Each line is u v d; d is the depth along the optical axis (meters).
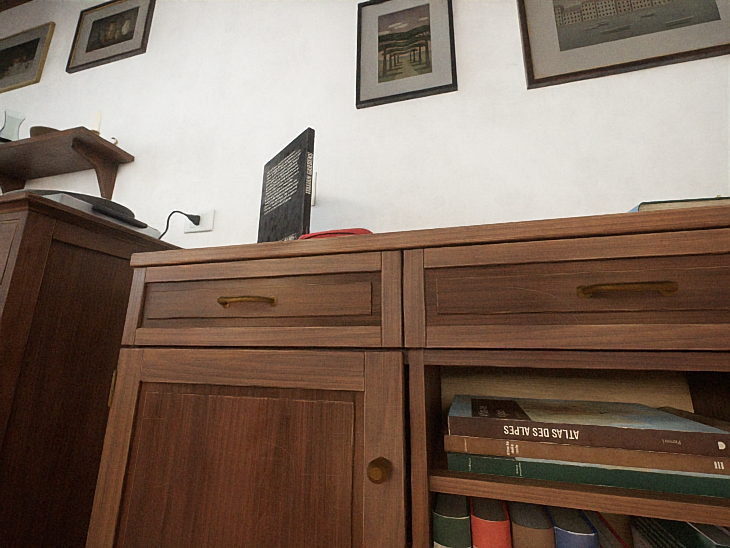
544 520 0.455
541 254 0.452
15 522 0.637
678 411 0.631
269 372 0.518
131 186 1.304
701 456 0.427
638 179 0.828
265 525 0.471
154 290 0.625
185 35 1.426
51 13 1.764
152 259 0.635
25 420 0.659
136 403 0.573
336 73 1.159
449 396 0.818
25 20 1.820
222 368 0.542
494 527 0.443
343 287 0.521
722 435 0.418
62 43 1.669
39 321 0.690
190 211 1.194
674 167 0.813
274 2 1.325
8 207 0.686
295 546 0.454
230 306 0.568
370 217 1.000
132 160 1.323
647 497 0.405
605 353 0.426
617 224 0.437
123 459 0.552
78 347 0.758
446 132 0.997
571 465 0.451
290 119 1.167
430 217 0.950
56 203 0.707
